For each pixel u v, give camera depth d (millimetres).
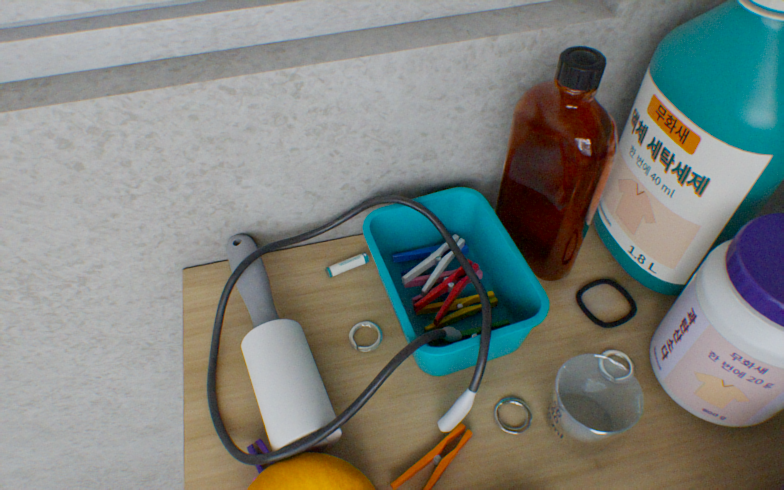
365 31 444
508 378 473
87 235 495
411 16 446
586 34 454
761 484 415
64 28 401
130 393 718
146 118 420
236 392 471
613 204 516
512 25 444
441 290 504
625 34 463
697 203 426
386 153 502
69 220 478
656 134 435
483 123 502
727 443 435
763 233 369
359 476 391
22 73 410
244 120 441
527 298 467
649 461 428
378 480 424
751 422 424
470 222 540
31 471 823
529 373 475
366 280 539
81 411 724
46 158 427
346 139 480
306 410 407
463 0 446
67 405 705
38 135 410
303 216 540
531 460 431
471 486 420
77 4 393
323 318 514
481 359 413
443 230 497
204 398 469
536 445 438
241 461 412
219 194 494
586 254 552
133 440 821
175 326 629
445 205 528
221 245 545
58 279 529
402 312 440
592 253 553
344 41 436
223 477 428
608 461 429
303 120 454
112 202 474
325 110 452
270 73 415
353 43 434
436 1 442
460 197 525
